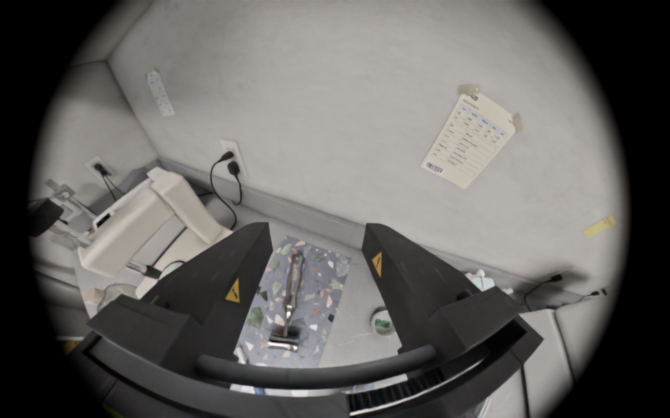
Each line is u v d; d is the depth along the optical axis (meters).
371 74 0.137
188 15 0.084
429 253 0.064
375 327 0.275
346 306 0.311
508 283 0.312
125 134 0.299
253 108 0.216
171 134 0.336
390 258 0.061
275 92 0.186
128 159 0.346
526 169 0.123
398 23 0.083
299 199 0.376
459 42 0.074
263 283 0.319
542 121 0.075
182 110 0.248
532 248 0.202
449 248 0.323
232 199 0.470
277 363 0.203
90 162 0.197
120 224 0.094
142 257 0.225
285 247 0.396
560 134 0.067
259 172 0.346
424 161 0.198
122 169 0.332
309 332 0.259
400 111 0.160
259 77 0.170
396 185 0.252
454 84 0.108
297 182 0.331
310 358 0.221
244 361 0.185
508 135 0.112
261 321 0.258
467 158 0.163
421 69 0.112
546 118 0.070
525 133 0.097
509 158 0.130
